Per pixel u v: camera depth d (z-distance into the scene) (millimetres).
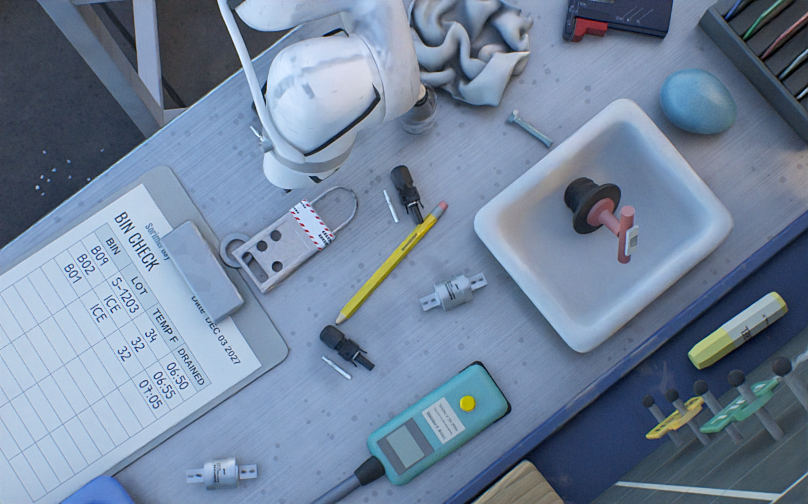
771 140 1390
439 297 1339
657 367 1183
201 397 1348
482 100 1368
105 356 1354
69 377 1351
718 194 1382
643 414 1177
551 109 1396
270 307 1366
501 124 1394
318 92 1068
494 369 1357
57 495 1334
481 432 1347
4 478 1337
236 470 1315
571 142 1339
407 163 1388
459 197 1382
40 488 1335
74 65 2313
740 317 1172
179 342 1356
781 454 742
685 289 1368
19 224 2273
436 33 1387
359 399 1352
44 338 1357
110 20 2325
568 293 1364
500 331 1362
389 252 1374
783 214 1379
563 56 1404
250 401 1352
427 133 1392
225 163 1388
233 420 1350
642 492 991
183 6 2328
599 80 1400
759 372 1130
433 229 1378
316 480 1341
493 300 1367
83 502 1299
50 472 1337
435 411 1326
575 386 1354
